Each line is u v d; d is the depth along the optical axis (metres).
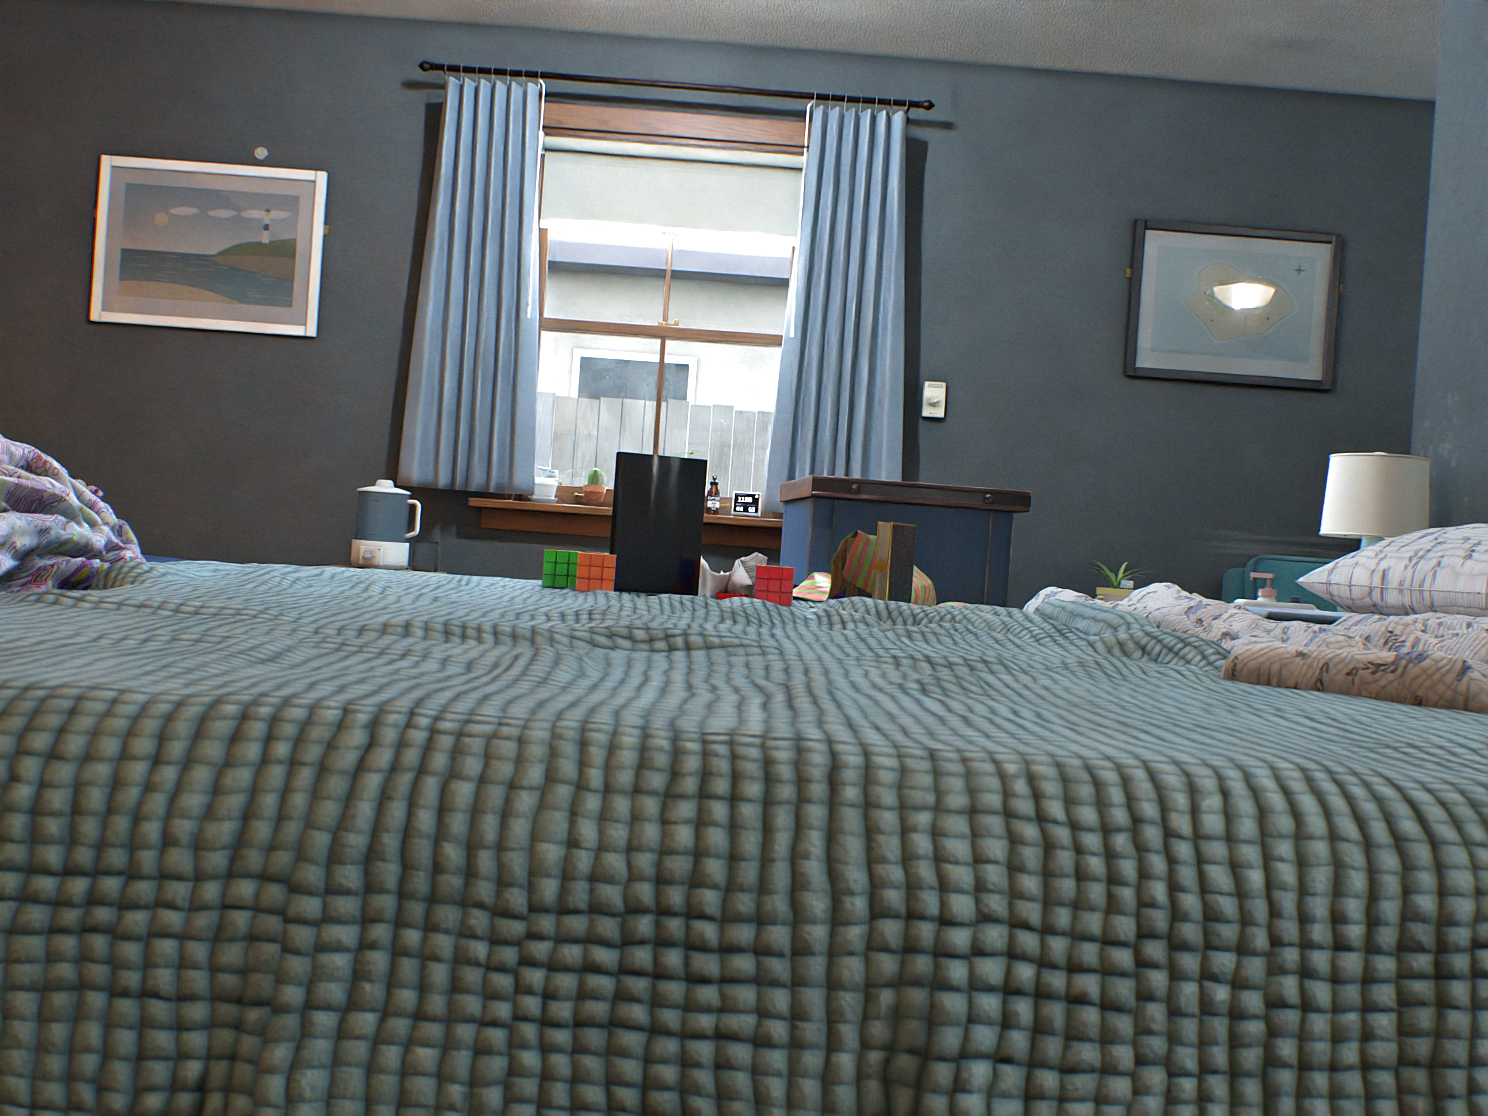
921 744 0.658
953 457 4.979
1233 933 0.602
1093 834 0.610
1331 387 4.987
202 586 1.514
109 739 0.609
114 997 0.592
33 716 0.614
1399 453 5.015
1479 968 0.603
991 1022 0.599
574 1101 0.598
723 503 5.022
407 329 4.931
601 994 0.597
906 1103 0.596
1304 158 4.997
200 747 0.609
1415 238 5.009
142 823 0.593
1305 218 4.999
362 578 2.043
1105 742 0.705
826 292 4.804
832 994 0.599
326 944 0.591
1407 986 0.606
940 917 0.596
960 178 4.970
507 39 4.930
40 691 0.634
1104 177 4.982
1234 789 0.631
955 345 4.975
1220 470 5.001
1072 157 4.979
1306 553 5.011
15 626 0.914
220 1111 0.592
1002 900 0.602
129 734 0.612
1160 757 0.658
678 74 4.944
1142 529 4.996
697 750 0.628
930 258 4.971
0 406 4.902
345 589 1.622
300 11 4.912
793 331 4.770
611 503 5.013
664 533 2.209
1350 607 1.862
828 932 0.598
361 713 0.635
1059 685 1.009
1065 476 4.989
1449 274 3.077
